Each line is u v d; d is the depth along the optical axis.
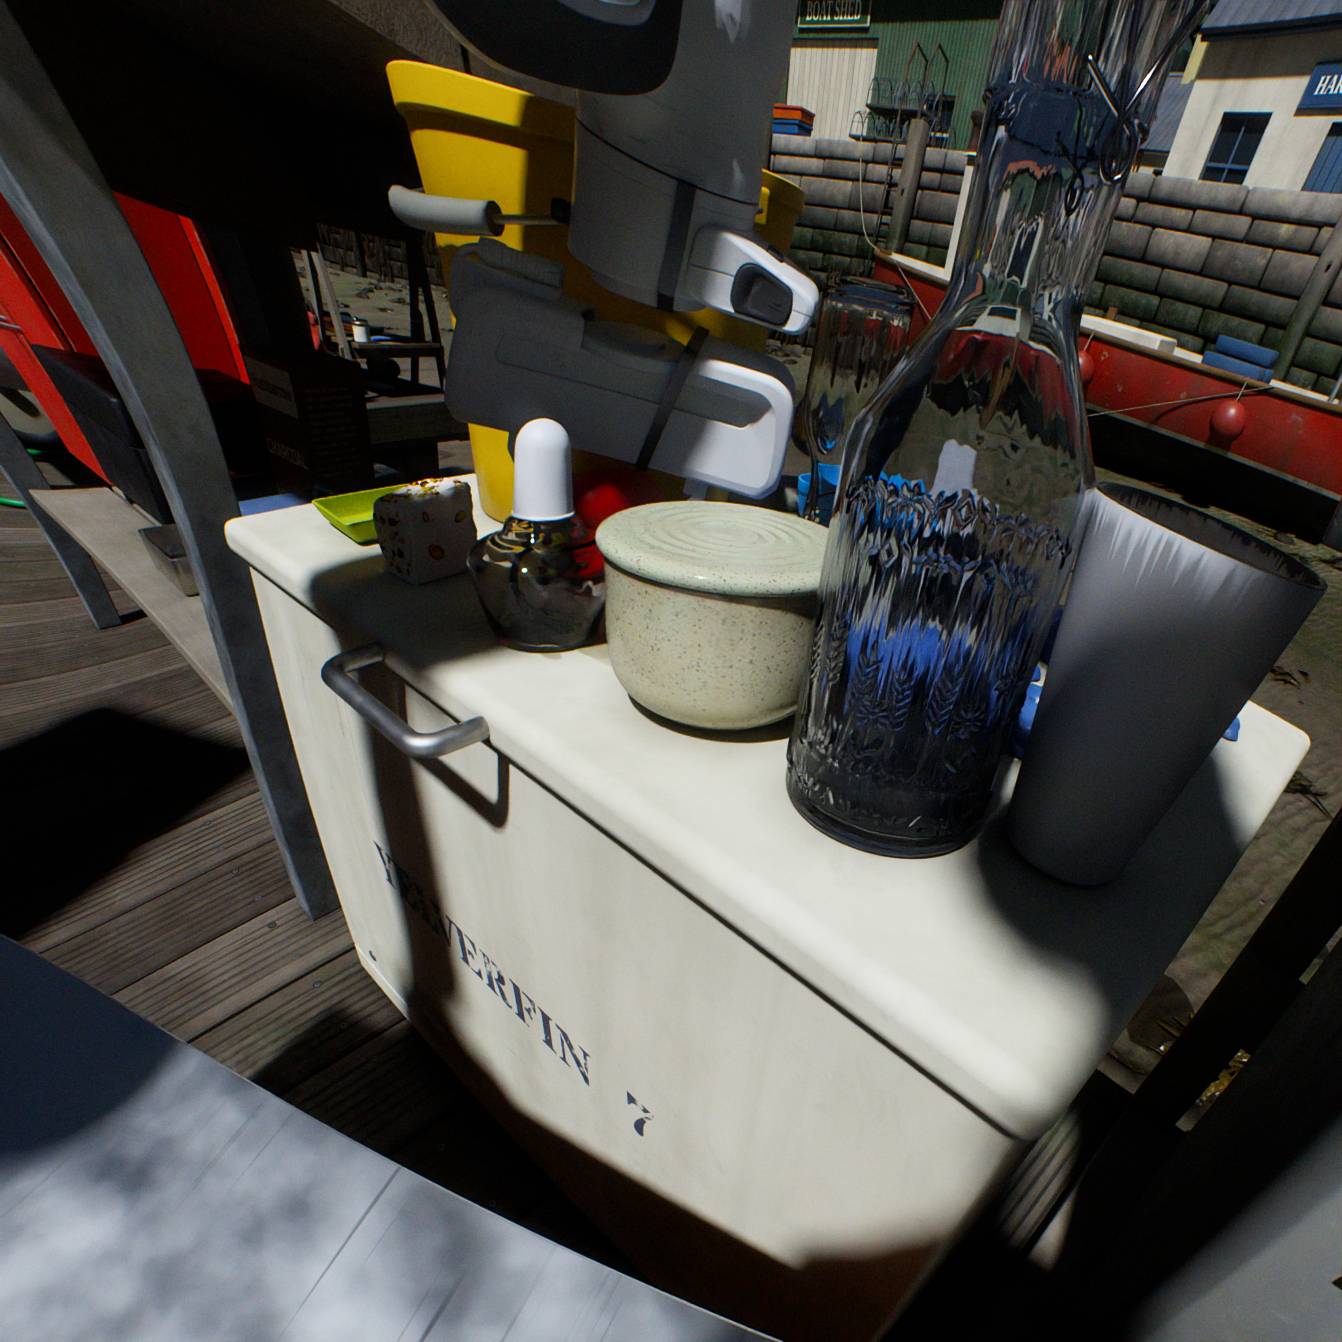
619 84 0.231
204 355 1.353
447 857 0.504
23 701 1.136
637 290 0.305
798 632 0.310
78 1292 0.239
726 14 0.232
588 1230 0.725
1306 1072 0.419
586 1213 0.722
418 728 0.437
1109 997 0.281
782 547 0.312
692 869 0.301
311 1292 0.264
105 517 1.140
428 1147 0.748
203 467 0.532
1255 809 0.414
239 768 1.100
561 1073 0.560
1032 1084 0.248
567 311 0.322
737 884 0.292
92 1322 0.233
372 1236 0.285
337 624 0.421
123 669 1.258
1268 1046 0.613
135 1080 0.302
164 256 1.253
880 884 0.301
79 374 0.989
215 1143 0.293
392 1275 0.276
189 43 0.774
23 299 1.215
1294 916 0.673
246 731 0.716
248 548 0.475
